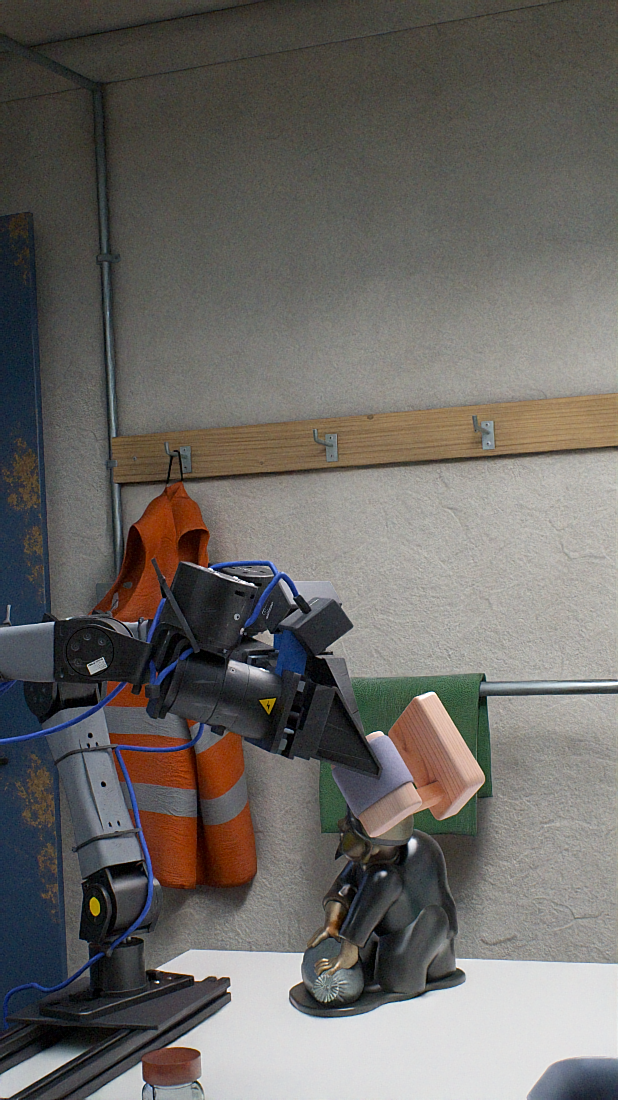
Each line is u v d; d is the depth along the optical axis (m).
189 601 1.446
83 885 1.905
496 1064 1.708
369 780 1.488
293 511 3.067
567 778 2.871
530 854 2.896
